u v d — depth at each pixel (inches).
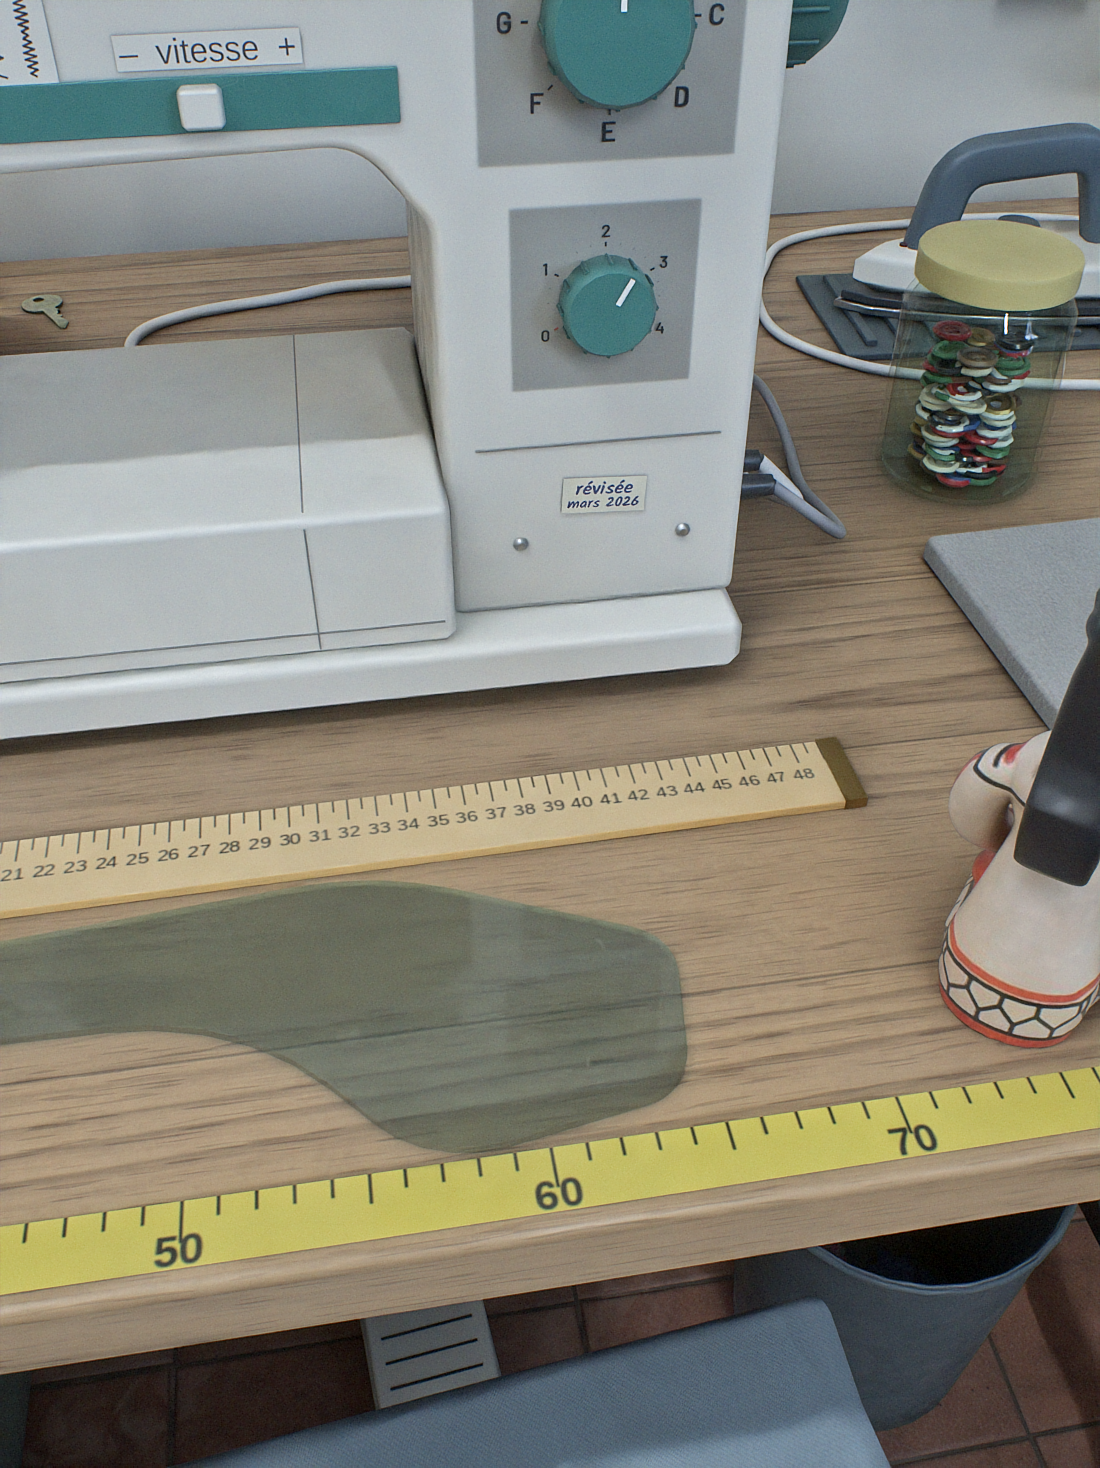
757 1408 22.16
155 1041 15.55
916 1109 14.86
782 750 19.14
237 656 18.84
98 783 18.84
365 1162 14.37
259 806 18.50
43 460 18.75
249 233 34.48
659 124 15.69
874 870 17.60
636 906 17.12
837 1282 34.49
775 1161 14.37
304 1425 40.97
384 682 19.37
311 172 33.76
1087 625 13.06
